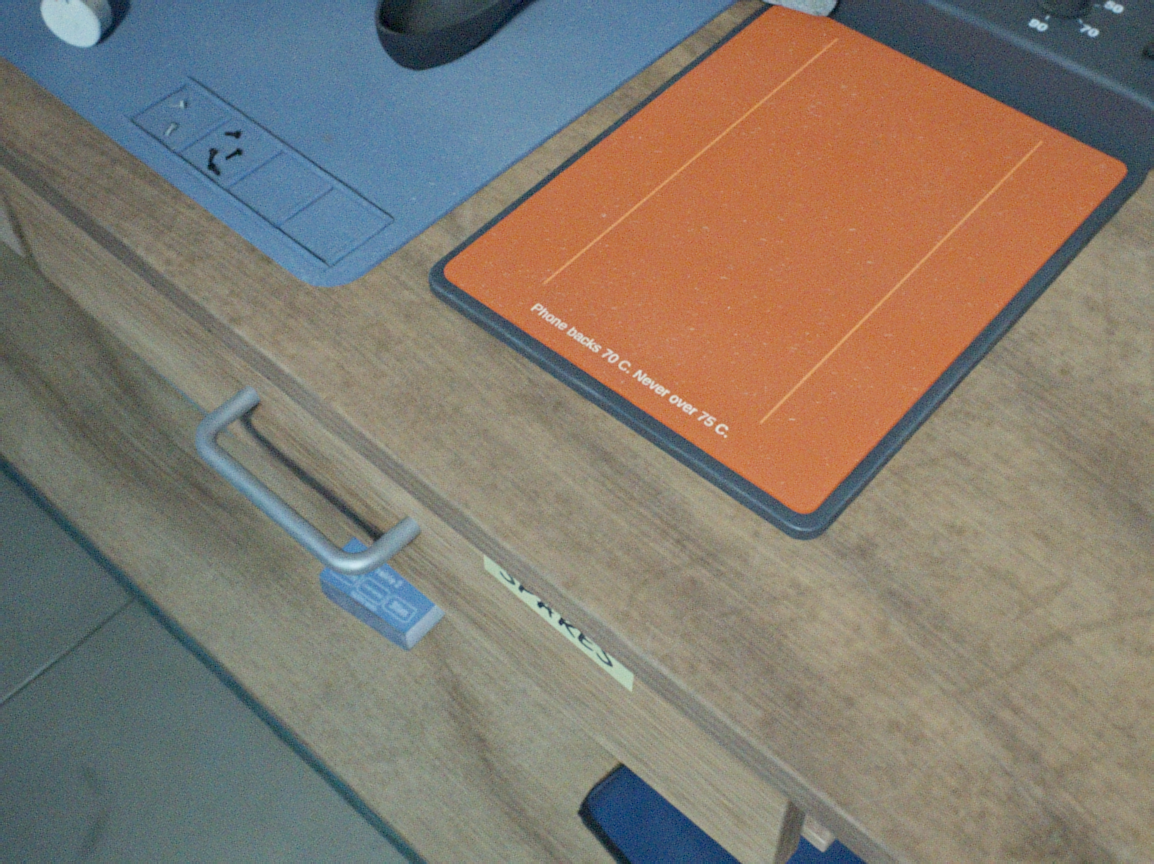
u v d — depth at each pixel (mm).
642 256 511
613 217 523
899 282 503
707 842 964
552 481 465
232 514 1154
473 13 567
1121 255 524
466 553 570
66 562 1328
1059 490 461
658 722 537
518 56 589
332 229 531
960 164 539
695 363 482
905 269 507
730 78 569
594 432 477
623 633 432
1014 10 556
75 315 1284
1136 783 402
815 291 501
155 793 1192
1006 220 521
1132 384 487
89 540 1153
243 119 564
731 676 423
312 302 513
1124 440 473
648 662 428
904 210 524
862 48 580
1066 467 467
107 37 599
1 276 1313
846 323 492
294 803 1185
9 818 1179
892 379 477
